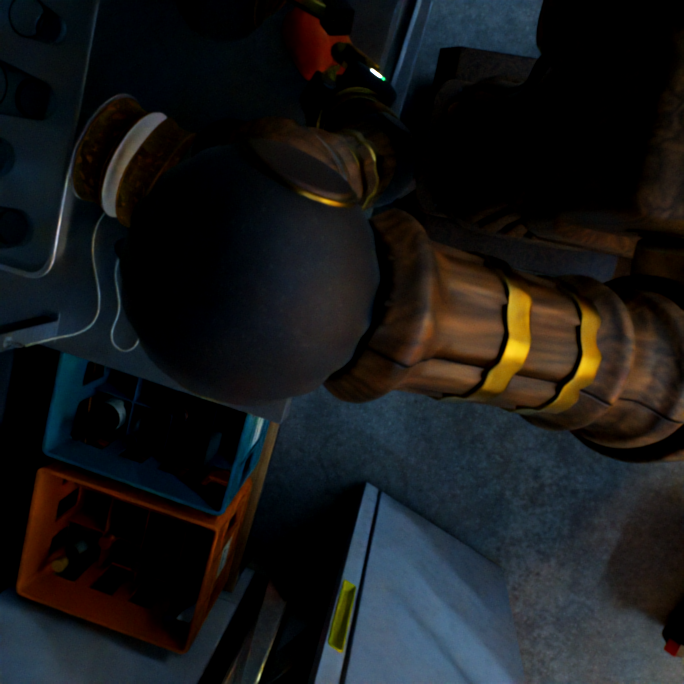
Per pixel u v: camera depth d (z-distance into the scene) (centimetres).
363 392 23.9
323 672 100.5
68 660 132.3
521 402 28.7
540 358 26.8
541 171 57.9
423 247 22.7
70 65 82.1
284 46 78.1
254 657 192.3
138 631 136.5
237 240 18.3
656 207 32.5
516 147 97.7
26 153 85.1
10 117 84.5
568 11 44.2
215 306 18.4
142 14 79.9
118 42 81.0
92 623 144.1
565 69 46.2
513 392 27.6
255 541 183.2
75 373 133.4
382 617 122.5
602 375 28.9
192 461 154.1
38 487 132.9
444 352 24.5
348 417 174.4
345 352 21.7
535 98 88.1
